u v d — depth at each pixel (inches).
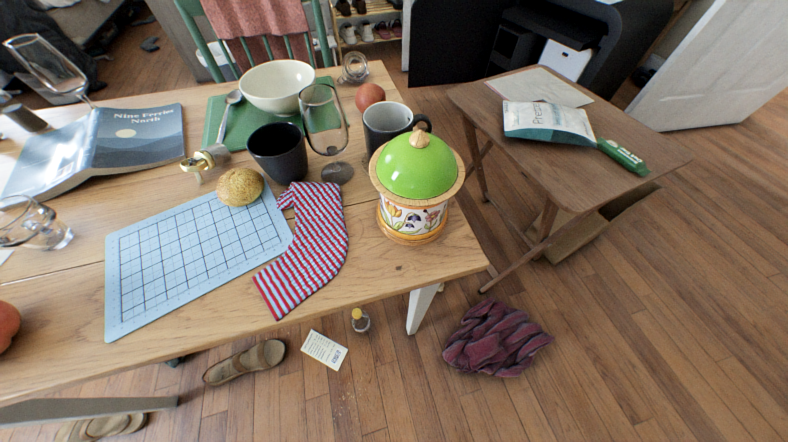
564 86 29.75
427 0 55.17
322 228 15.45
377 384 34.95
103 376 11.86
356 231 15.50
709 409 32.92
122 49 95.59
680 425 32.07
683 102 56.80
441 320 39.54
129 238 15.31
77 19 78.29
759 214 49.83
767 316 39.21
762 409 32.85
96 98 76.73
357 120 21.79
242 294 13.40
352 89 24.59
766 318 39.05
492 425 32.32
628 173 21.98
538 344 33.62
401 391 34.47
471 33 61.92
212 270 14.07
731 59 49.60
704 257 44.88
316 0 31.77
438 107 71.64
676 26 73.02
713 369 35.40
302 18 32.58
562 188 21.13
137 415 32.79
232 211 16.35
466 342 35.80
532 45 58.95
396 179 11.39
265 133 16.64
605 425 32.17
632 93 74.26
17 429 32.75
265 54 36.22
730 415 32.55
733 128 64.68
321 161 19.00
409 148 11.29
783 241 46.44
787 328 38.22
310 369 36.07
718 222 48.93
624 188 21.04
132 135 19.89
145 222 15.95
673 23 71.18
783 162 57.69
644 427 32.01
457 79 70.94
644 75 76.12
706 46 46.50
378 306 40.88
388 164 11.60
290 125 16.56
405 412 33.18
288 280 13.59
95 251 14.97
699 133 63.77
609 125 25.72
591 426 32.13
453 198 16.84
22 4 62.04
